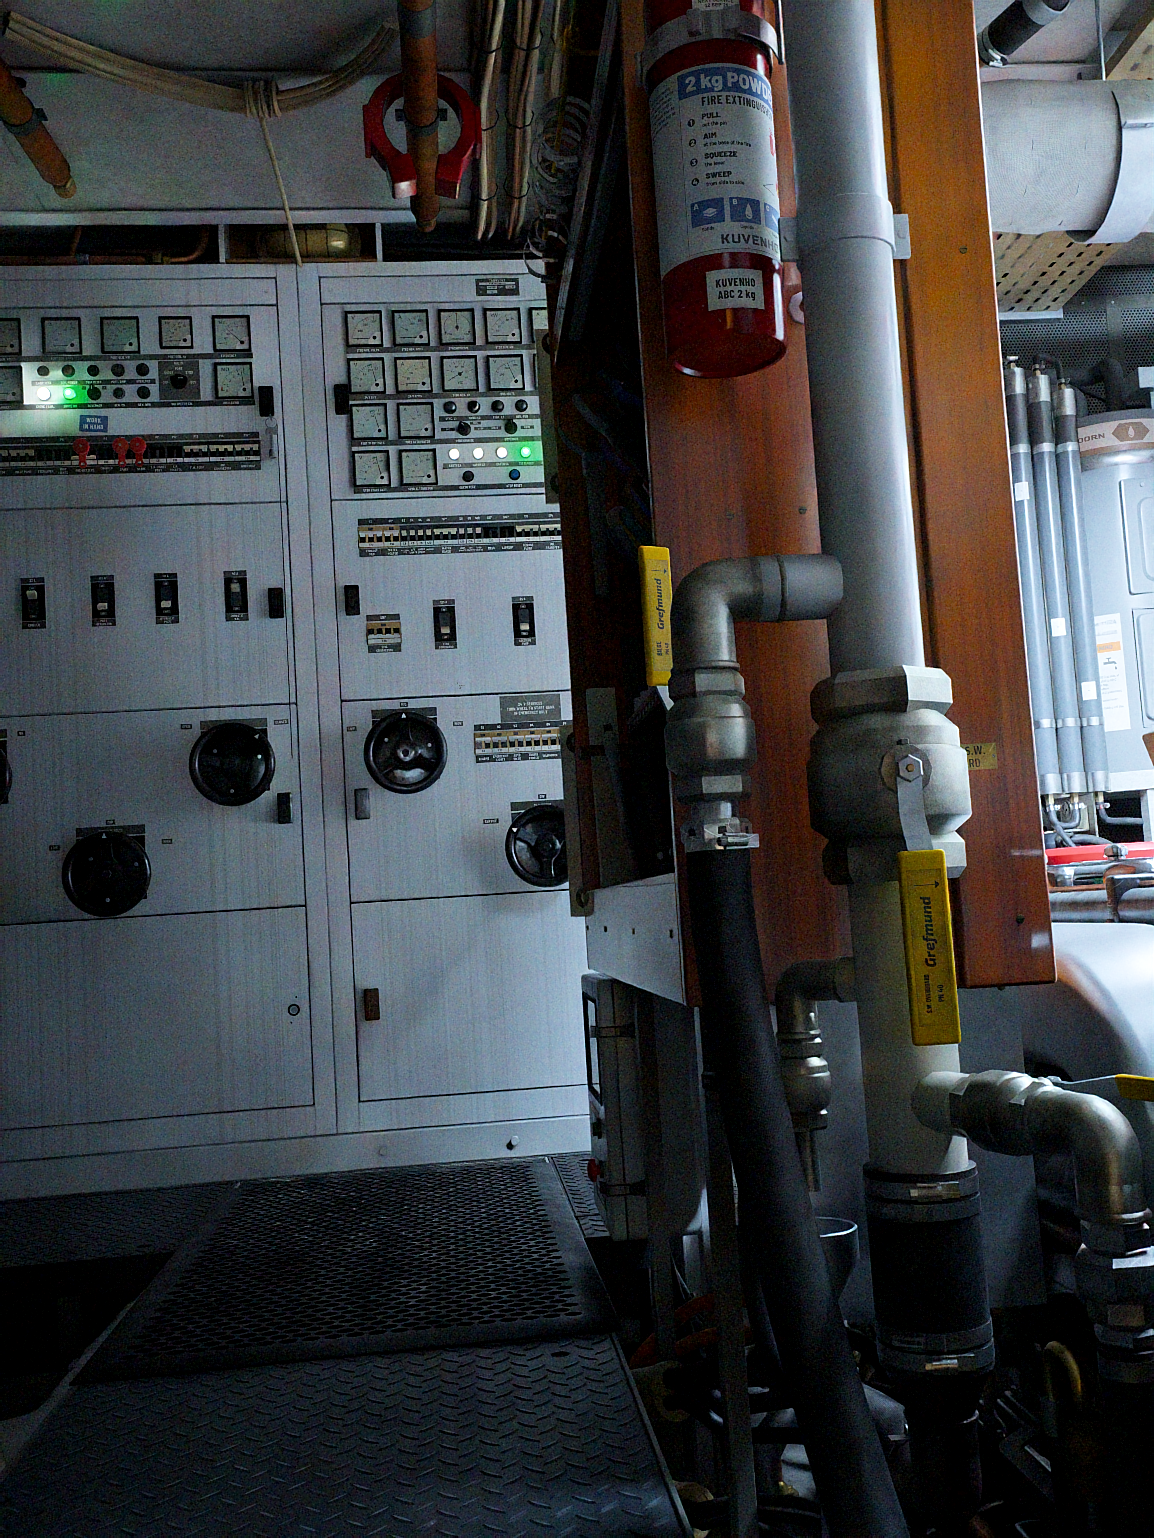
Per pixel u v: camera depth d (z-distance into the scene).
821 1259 1.056
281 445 3.122
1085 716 3.306
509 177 2.927
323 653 3.088
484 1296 1.904
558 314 2.178
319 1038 3.011
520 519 3.153
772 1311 1.045
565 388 2.304
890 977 1.130
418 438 3.147
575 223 1.881
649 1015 1.873
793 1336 1.027
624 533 2.136
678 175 1.251
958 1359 1.094
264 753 3.001
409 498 3.148
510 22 2.512
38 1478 1.395
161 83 2.559
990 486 1.351
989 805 1.322
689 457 1.334
